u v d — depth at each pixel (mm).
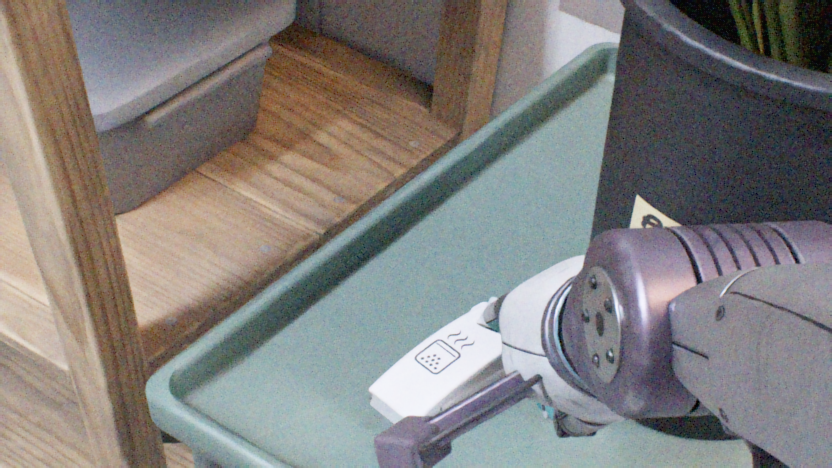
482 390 492
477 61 1082
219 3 1012
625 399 354
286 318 777
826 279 287
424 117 1158
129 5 1004
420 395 709
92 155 745
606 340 364
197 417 692
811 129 495
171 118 1007
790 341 267
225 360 749
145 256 1022
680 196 564
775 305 286
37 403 1469
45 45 662
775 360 273
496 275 814
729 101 503
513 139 901
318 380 749
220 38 973
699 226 369
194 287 1001
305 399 739
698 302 322
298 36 1234
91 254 803
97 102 914
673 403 351
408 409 709
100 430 989
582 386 446
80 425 1450
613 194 617
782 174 520
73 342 890
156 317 978
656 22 492
